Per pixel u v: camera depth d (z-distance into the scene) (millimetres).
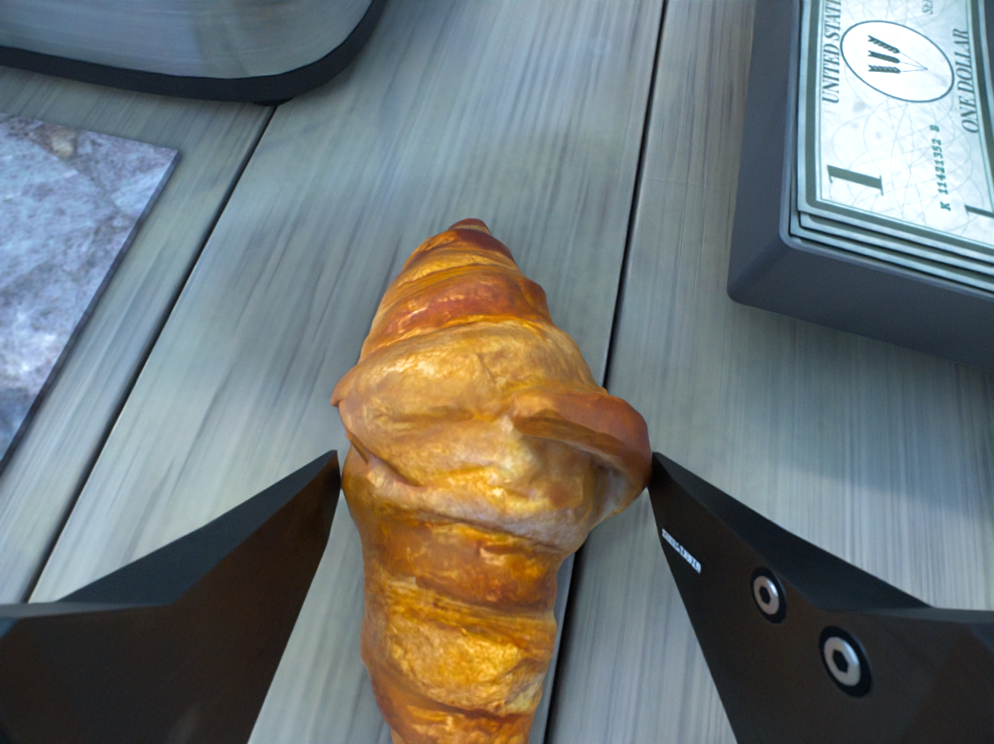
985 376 171
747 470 155
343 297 167
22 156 176
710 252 182
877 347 172
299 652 131
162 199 176
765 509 151
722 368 166
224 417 151
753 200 137
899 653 57
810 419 162
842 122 158
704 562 98
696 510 100
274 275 168
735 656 89
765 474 155
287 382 156
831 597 71
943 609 65
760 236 126
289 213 177
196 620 74
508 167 189
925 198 148
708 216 187
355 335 163
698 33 222
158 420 150
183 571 76
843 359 170
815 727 70
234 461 147
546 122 198
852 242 140
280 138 188
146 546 138
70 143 179
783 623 76
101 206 171
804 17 175
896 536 150
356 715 127
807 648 71
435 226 179
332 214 178
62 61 176
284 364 158
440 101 199
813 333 173
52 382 152
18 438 144
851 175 149
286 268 169
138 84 180
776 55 148
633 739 129
